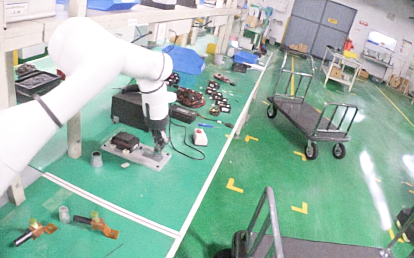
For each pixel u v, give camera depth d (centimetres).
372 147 381.1
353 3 902.9
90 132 115.0
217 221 195.4
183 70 213.9
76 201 80.0
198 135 123.6
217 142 132.1
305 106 372.5
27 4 60.5
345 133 312.2
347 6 928.5
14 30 53.7
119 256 67.7
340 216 227.1
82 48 35.2
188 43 315.9
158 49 262.8
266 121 371.3
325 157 318.8
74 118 89.4
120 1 95.5
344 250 152.5
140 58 54.9
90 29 36.4
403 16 863.6
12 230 63.5
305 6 982.9
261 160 281.8
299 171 278.9
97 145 108.1
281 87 534.0
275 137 335.2
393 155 374.6
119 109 123.9
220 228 190.0
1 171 29.5
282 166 280.4
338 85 693.6
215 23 223.6
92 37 35.9
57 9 84.2
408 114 641.4
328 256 146.5
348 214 231.6
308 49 1048.0
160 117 80.9
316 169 289.8
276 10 994.2
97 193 85.6
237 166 263.0
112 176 94.6
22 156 31.7
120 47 38.4
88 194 84.0
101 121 124.9
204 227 187.6
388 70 961.5
